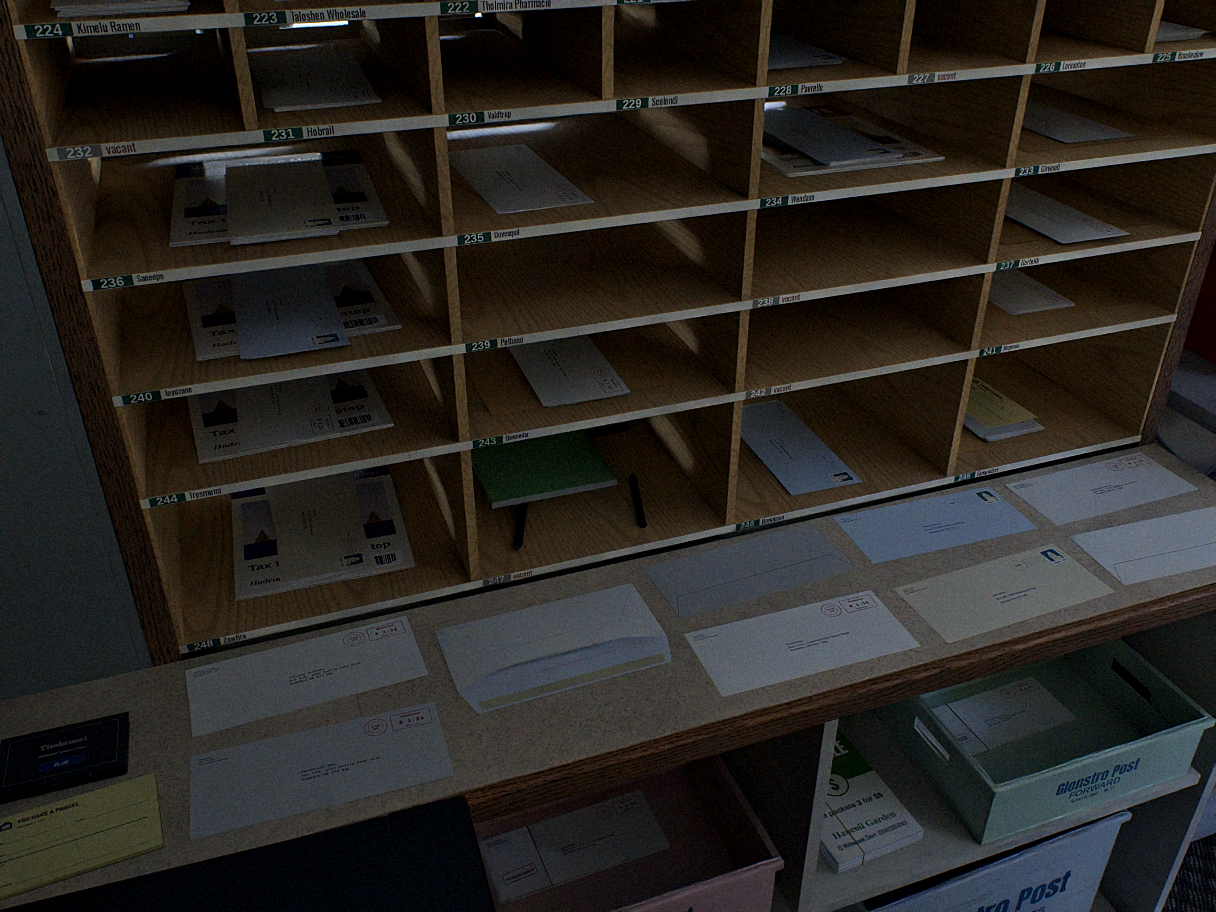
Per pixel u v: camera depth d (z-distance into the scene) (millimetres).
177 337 1117
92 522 1061
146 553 1097
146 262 983
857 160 1244
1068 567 1318
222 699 1121
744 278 1189
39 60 907
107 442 1026
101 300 1016
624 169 1235
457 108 1004
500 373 1300
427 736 1077
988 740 1612
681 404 1242
